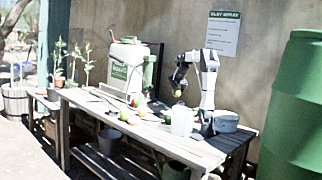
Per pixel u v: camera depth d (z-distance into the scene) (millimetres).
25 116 2851
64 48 3155
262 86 1386
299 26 1203
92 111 1455
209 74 1200
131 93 1731
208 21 1582
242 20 1430
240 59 1466
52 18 2993
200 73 1677
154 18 1923
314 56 774
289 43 915
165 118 1344
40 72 3095
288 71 881
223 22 1509
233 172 1447
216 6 1541
